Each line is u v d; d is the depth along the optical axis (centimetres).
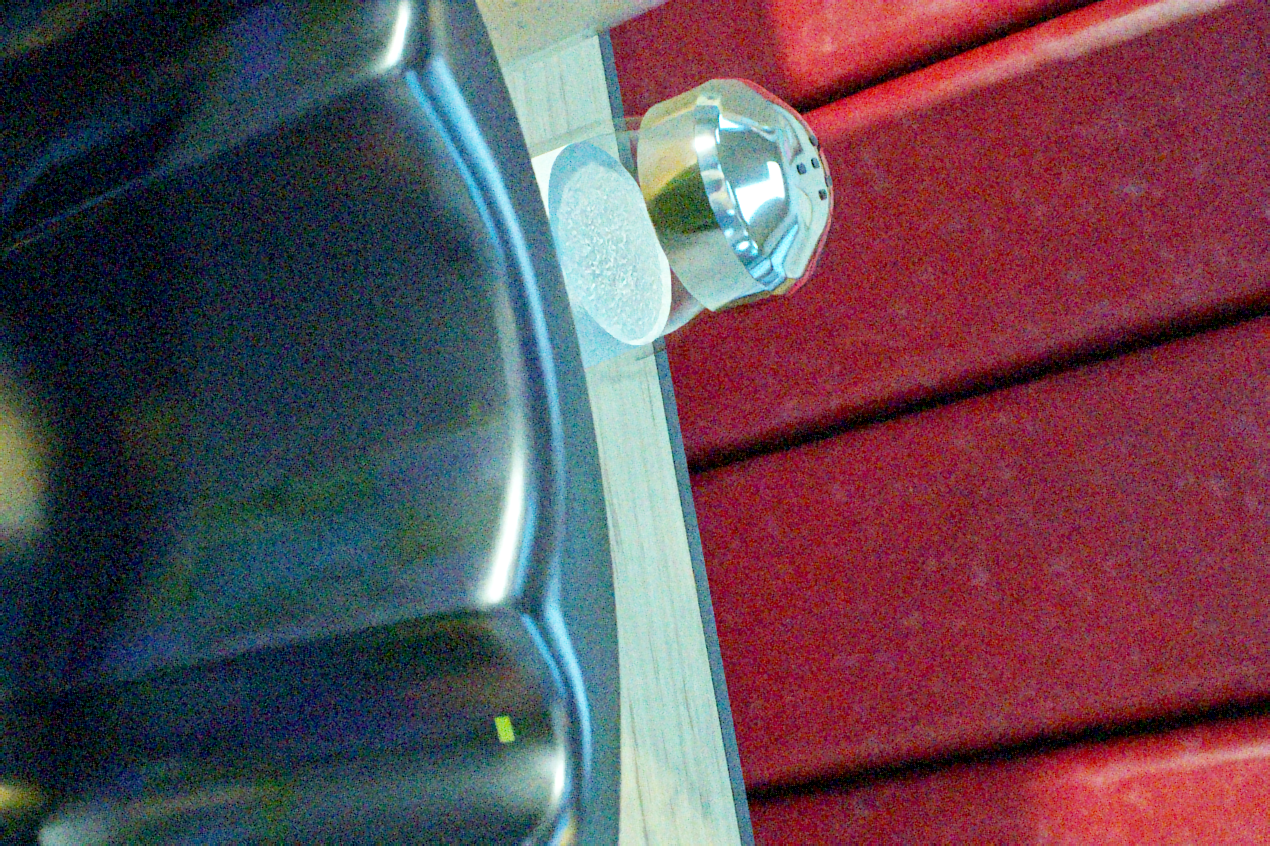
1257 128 71.2
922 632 75.5
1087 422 73.1
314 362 18.8
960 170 77.5
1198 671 69.6
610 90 38.0
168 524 19.2
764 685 78.9
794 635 78.5
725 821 33.7
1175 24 73.5
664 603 34.0
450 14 18.3
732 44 84.4
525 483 17.6
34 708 18.7
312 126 18.2
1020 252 75.6
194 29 18.9
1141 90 73.9
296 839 17.2
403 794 17.1
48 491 19.7
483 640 17.0
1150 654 70.5
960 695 74.3
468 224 18.2
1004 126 76.8
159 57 19.1
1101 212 74.0
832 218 24.3
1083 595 72.2
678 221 23.2
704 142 23.1
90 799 18.5
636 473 34.5
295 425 18.8
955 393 78.2
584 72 37.3
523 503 17.5
